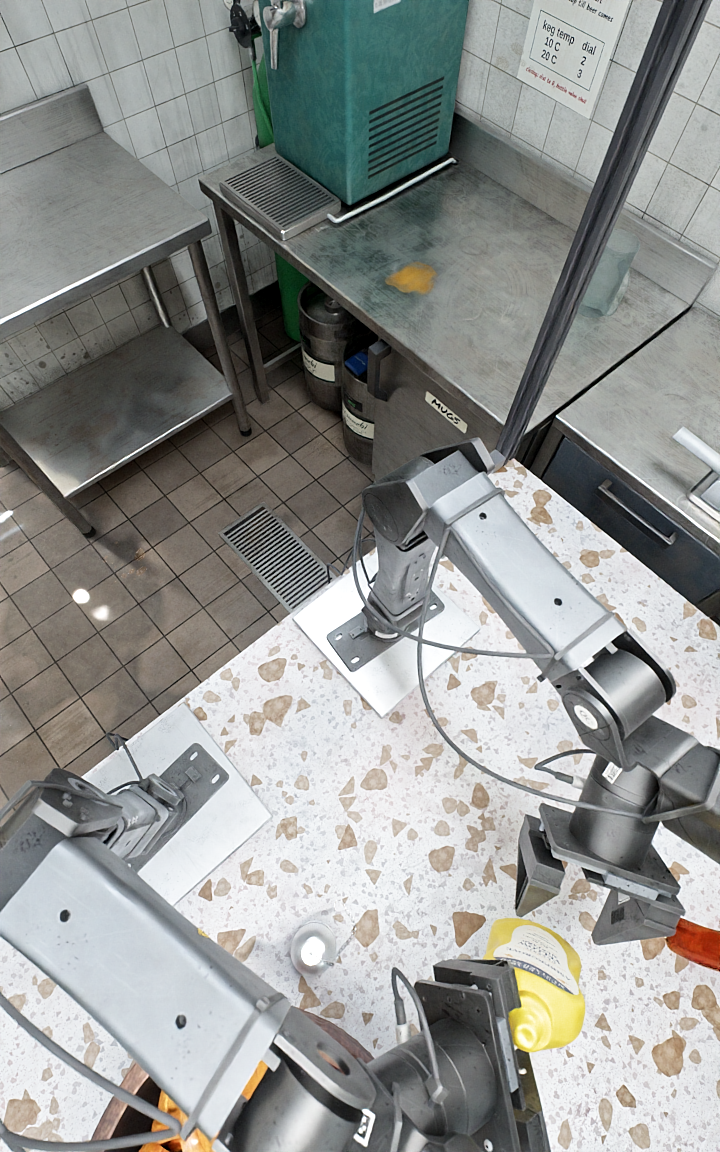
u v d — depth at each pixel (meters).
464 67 1.308
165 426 1.788
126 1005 0.300
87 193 1.358
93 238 1.290
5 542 1.857
